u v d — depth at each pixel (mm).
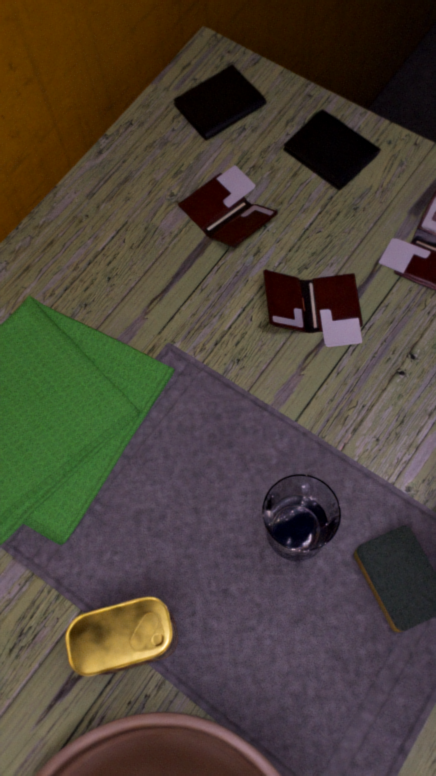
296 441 833
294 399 858
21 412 851
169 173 995
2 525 807
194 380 869
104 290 928
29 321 897
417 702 724
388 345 880
